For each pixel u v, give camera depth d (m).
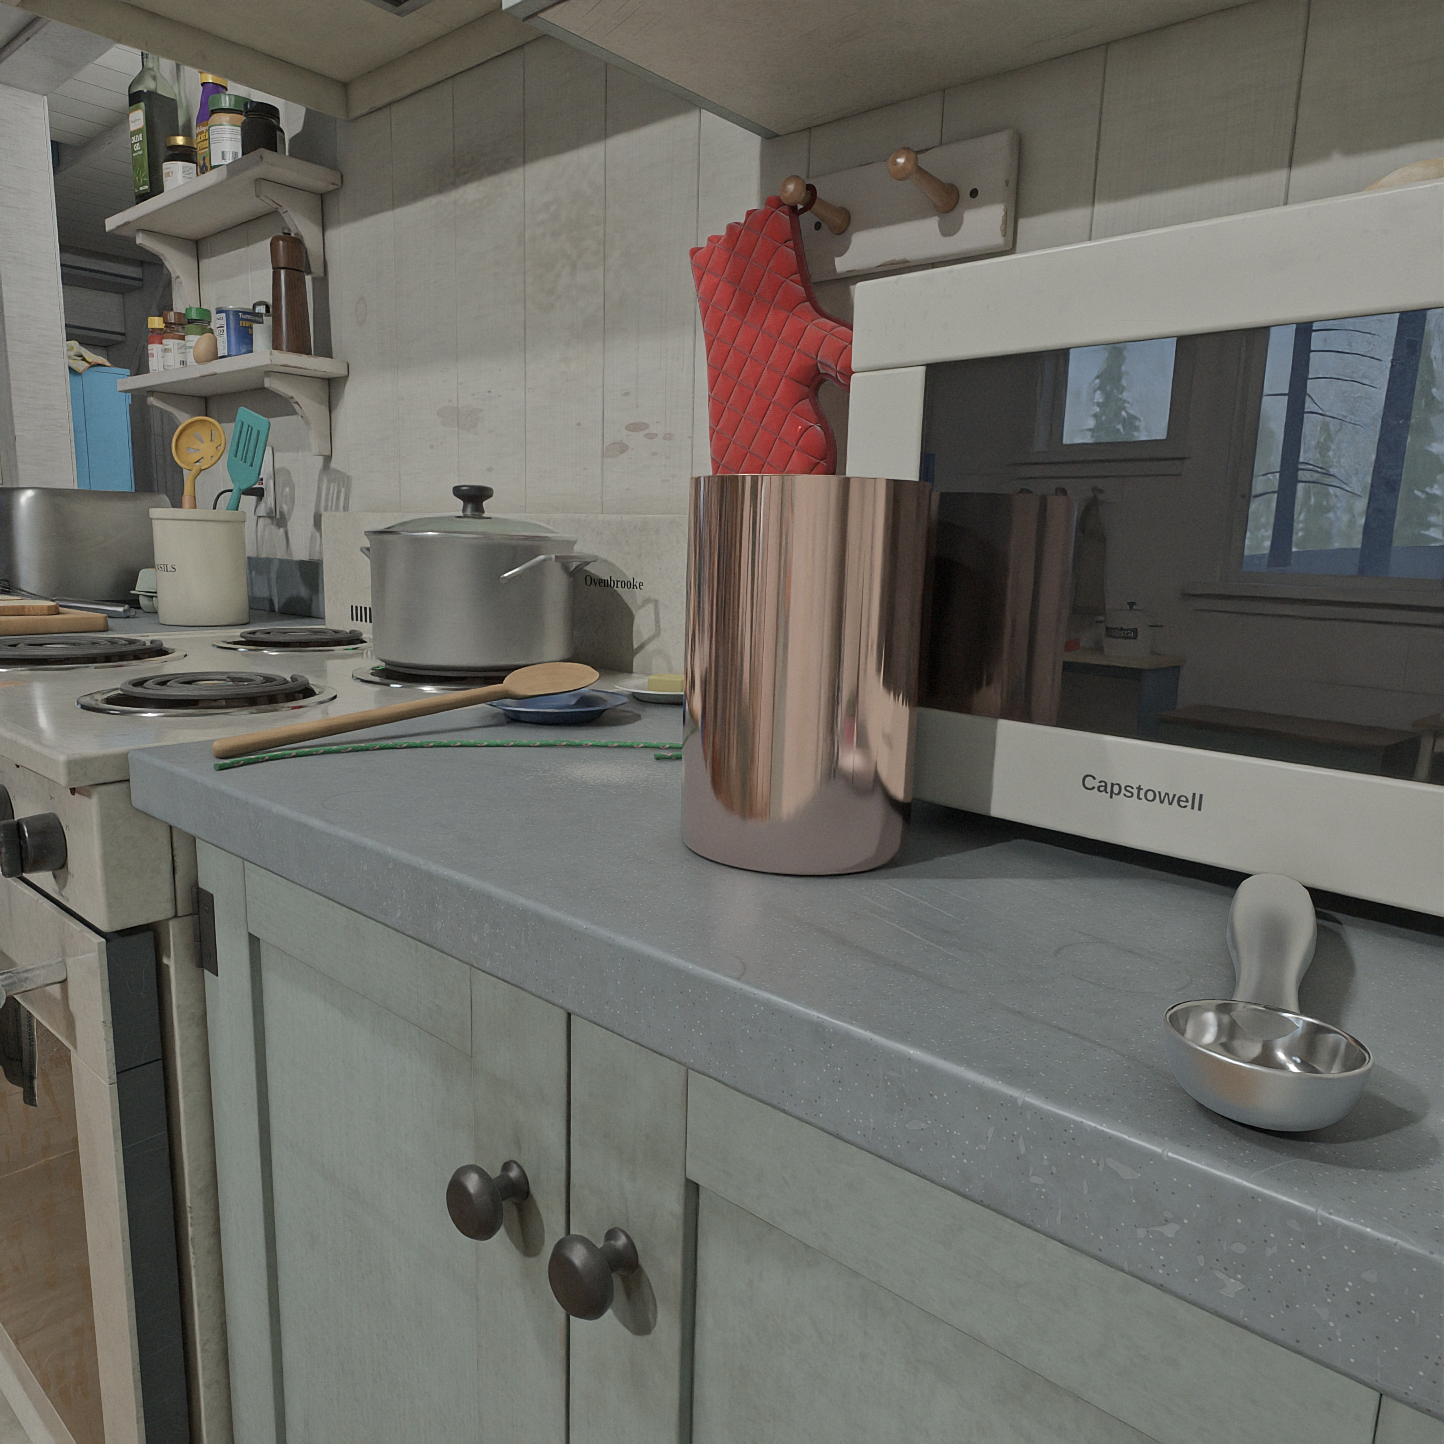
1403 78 0.698
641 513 1.208
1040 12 0.771
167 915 0.707
